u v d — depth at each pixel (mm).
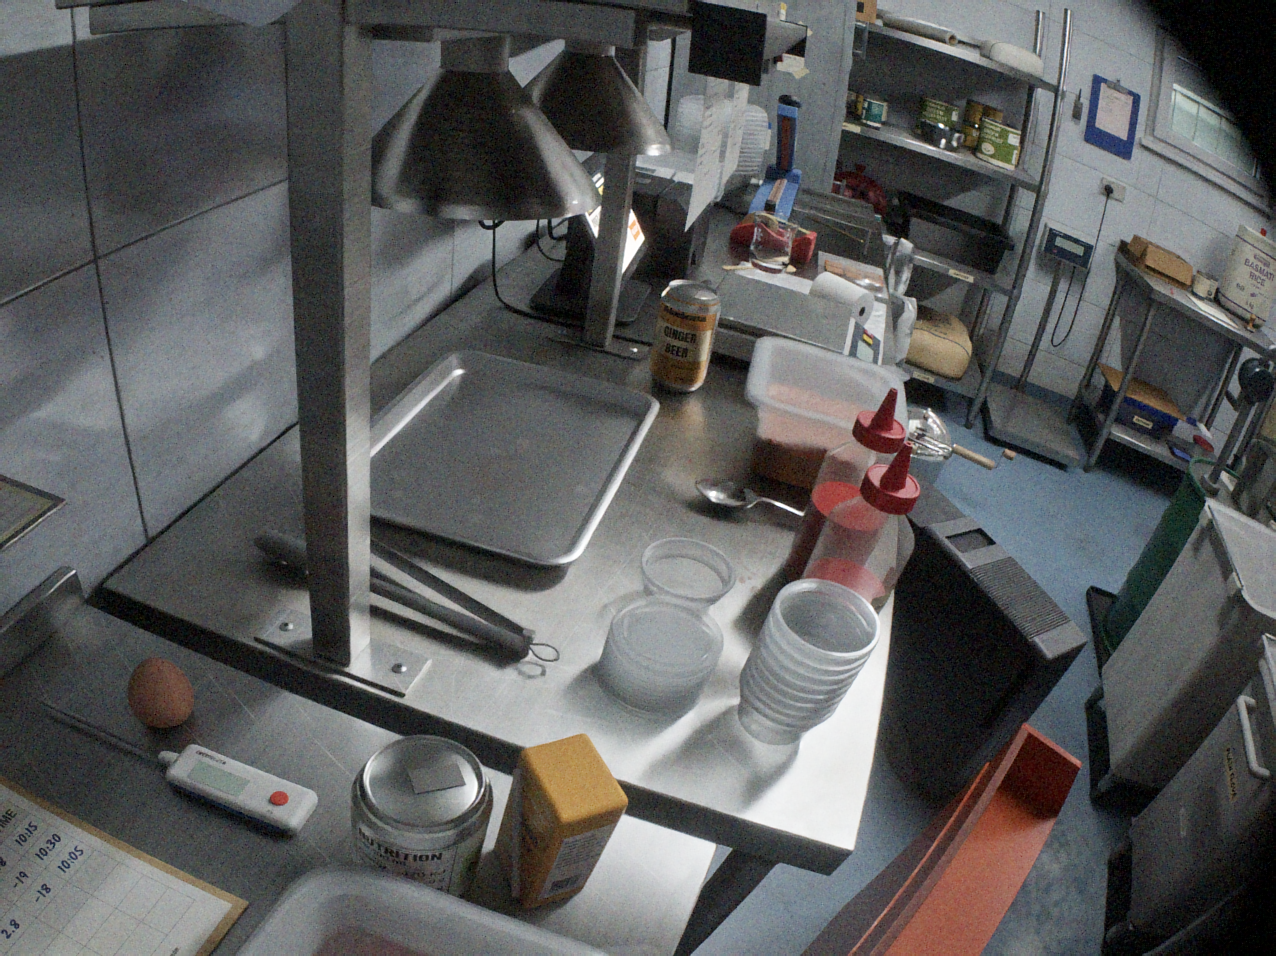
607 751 552
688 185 1240
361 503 529
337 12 320
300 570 697
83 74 468
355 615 584
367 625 611
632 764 542
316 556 551
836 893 1295
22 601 607
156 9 355
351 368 455
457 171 472
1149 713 1206
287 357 831
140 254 595
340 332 434
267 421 841
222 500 772
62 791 519
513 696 593
